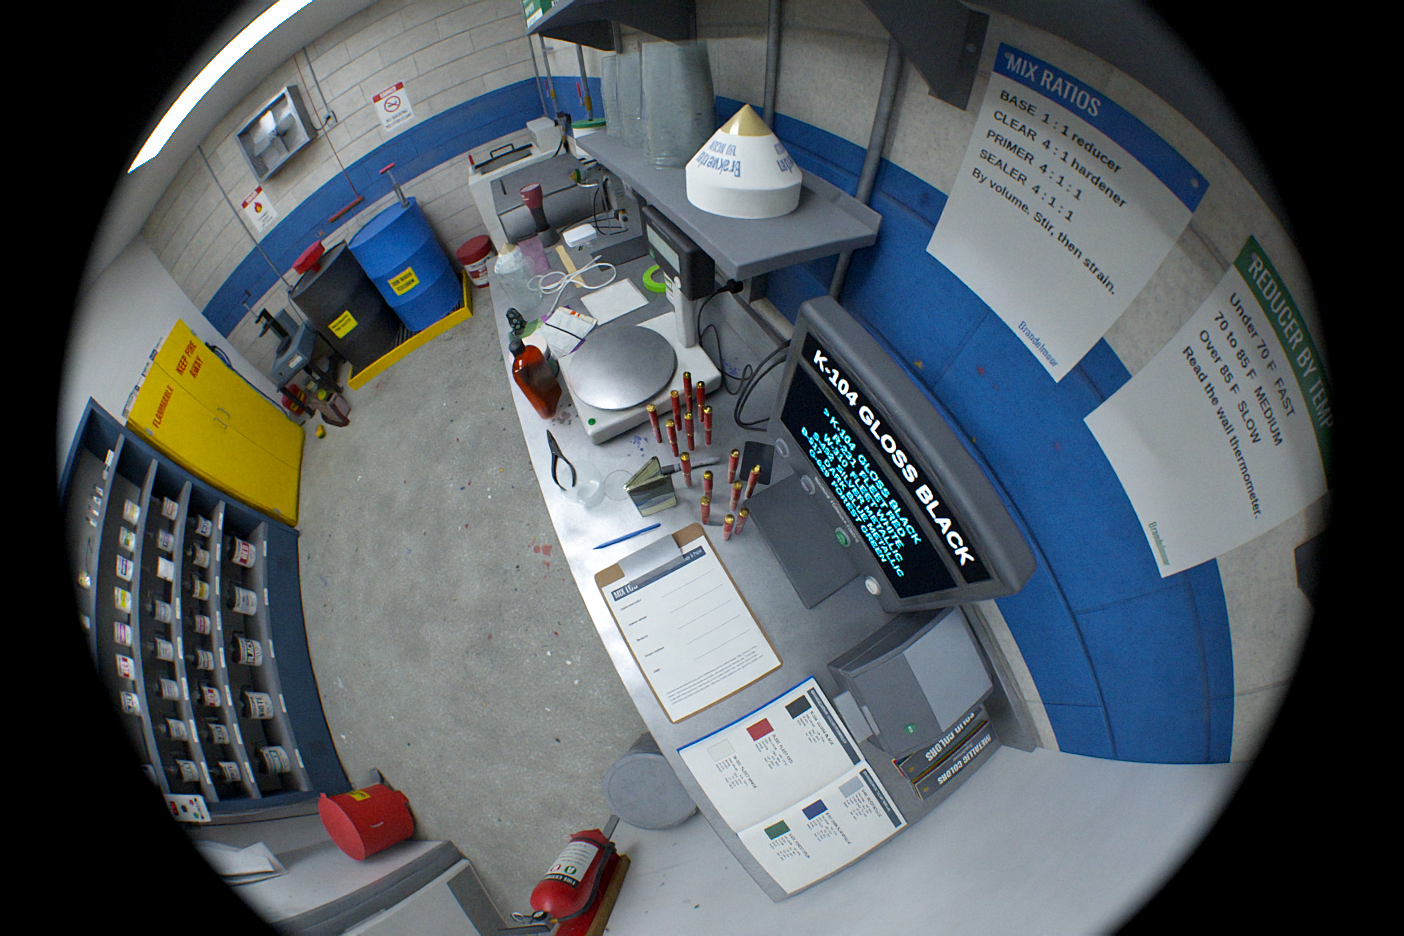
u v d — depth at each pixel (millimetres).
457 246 2326
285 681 875
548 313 950
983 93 155
